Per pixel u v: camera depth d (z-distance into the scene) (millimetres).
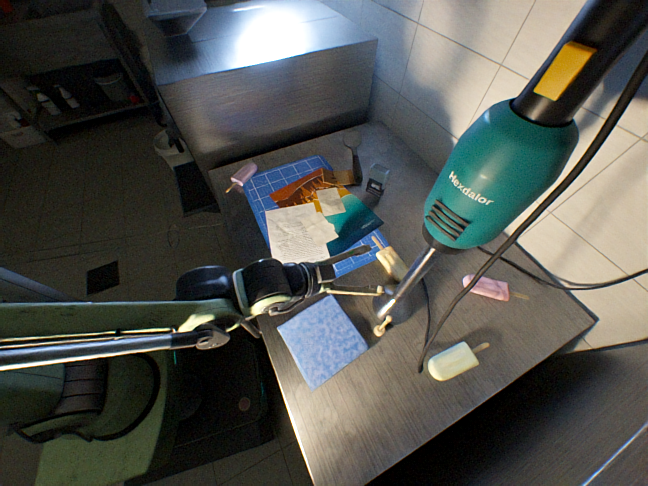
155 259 1649
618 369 428
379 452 433
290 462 1083
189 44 781
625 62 388
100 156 2242
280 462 1083
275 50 746
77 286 1548
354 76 859
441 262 637
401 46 781
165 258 1653
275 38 798
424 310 570
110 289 1535
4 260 1655
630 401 336
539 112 169
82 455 578
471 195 218
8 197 1976
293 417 462
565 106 161
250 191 776
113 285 1544
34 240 1742
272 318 563
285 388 488
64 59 1899
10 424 390
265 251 660
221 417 979
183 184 1327
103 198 1957
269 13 936
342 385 490
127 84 2573
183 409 875
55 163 2198
